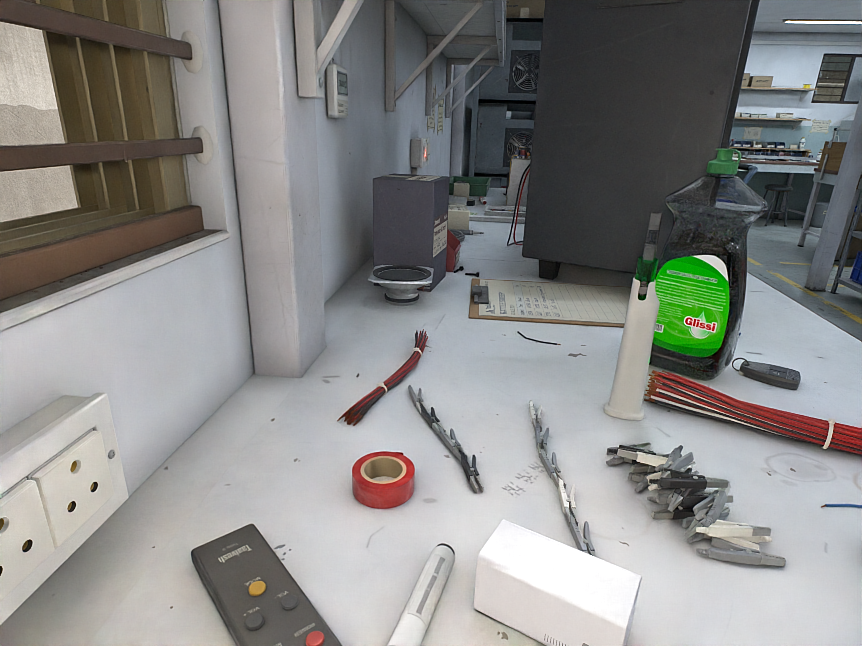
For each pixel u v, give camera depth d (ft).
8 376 1.034
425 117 6.179
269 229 1.897
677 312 2.170
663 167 2.916
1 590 0.922
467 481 1.520
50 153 1.147
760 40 22.227
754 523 1.392
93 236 1.334
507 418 1.852
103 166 1.687
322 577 1.186
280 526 1.330
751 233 20.851
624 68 2.866
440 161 8.007
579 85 3.000
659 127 2.868
